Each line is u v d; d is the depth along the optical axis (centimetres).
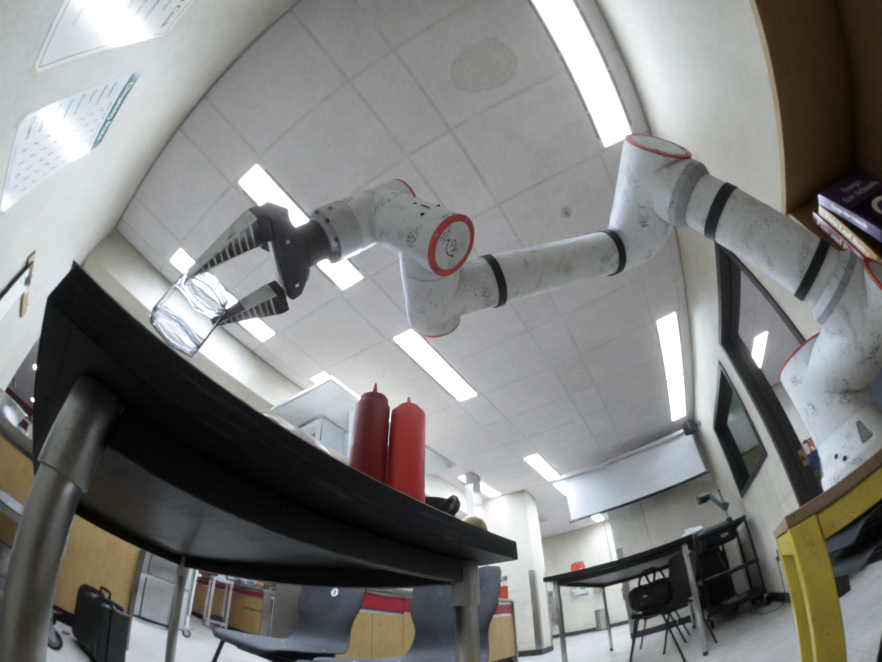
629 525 421.4
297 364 329.4
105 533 127.4
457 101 182.4
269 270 256.8
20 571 7.8
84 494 56.4
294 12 140.1
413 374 340.3
